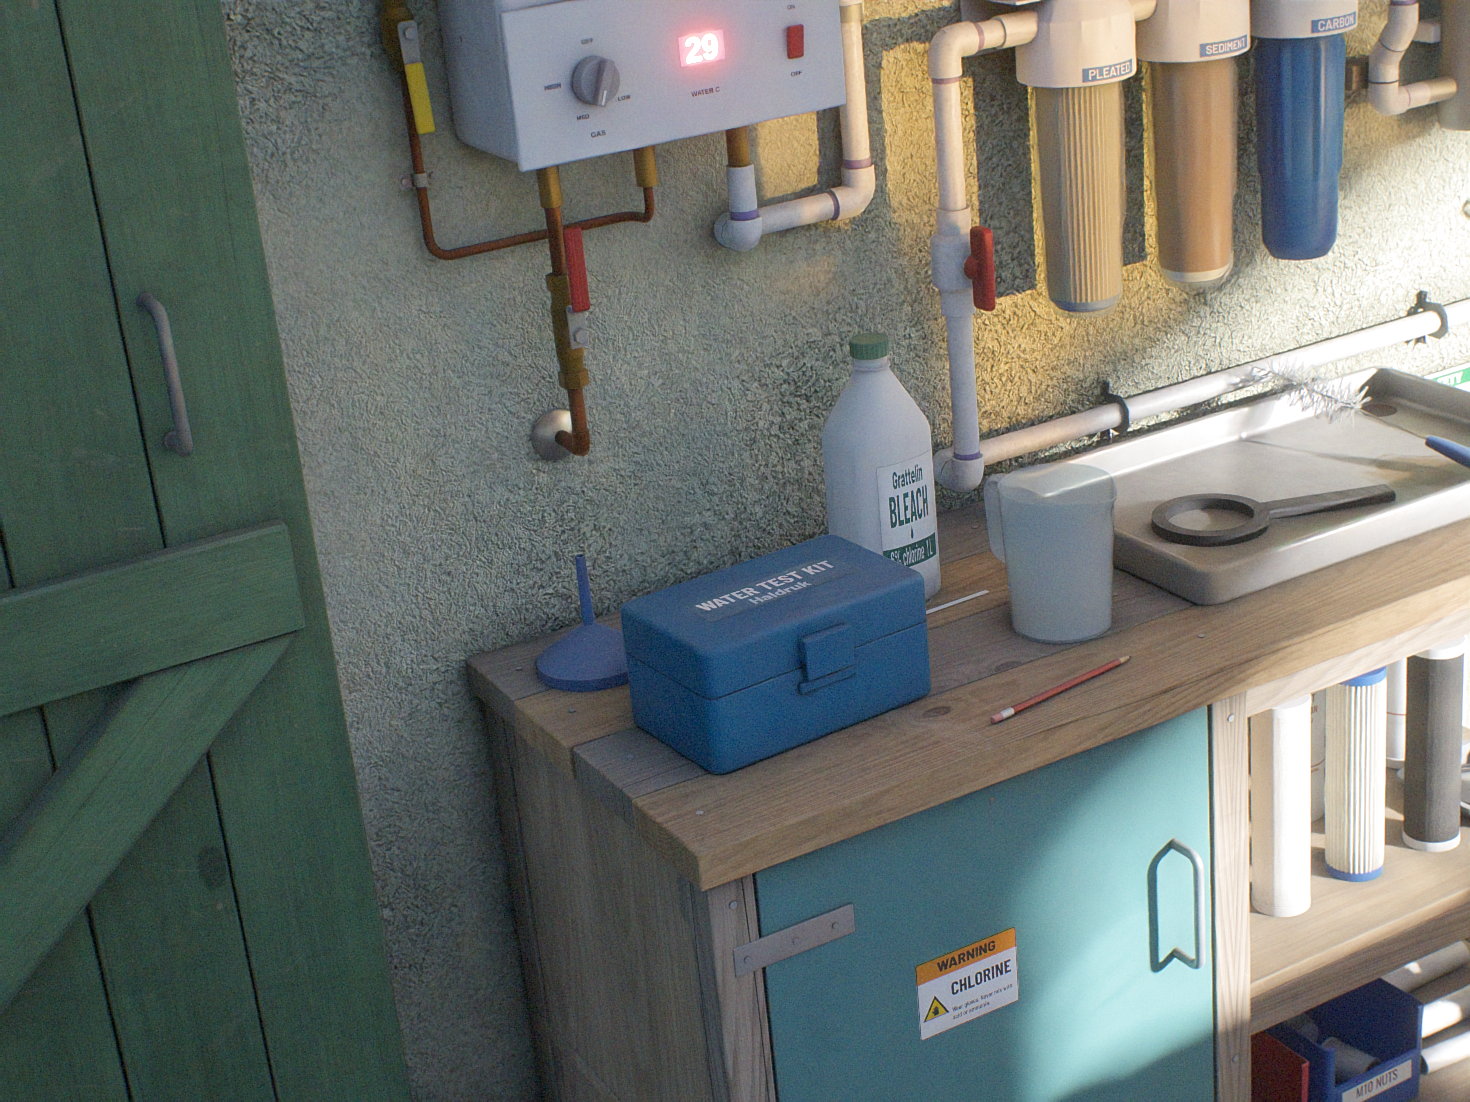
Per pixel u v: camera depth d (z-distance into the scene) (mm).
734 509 2380
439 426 2188
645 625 2006
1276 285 2667
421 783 2292
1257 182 2604
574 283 2099
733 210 2204
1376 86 2575
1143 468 2555
